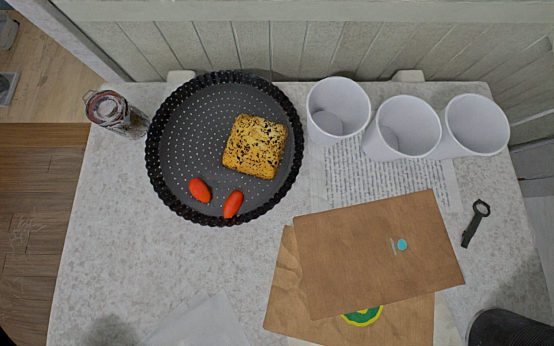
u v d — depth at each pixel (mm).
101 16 423
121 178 430
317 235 406
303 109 480
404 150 426
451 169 448
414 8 419
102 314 365
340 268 390
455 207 427
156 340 353
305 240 402
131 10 412
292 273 387
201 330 359
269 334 363
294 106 482
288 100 459
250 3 404
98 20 432
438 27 466
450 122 446
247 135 411
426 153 343
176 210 395
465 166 452
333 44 510
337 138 369
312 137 434
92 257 389
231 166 416
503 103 819
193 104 476
